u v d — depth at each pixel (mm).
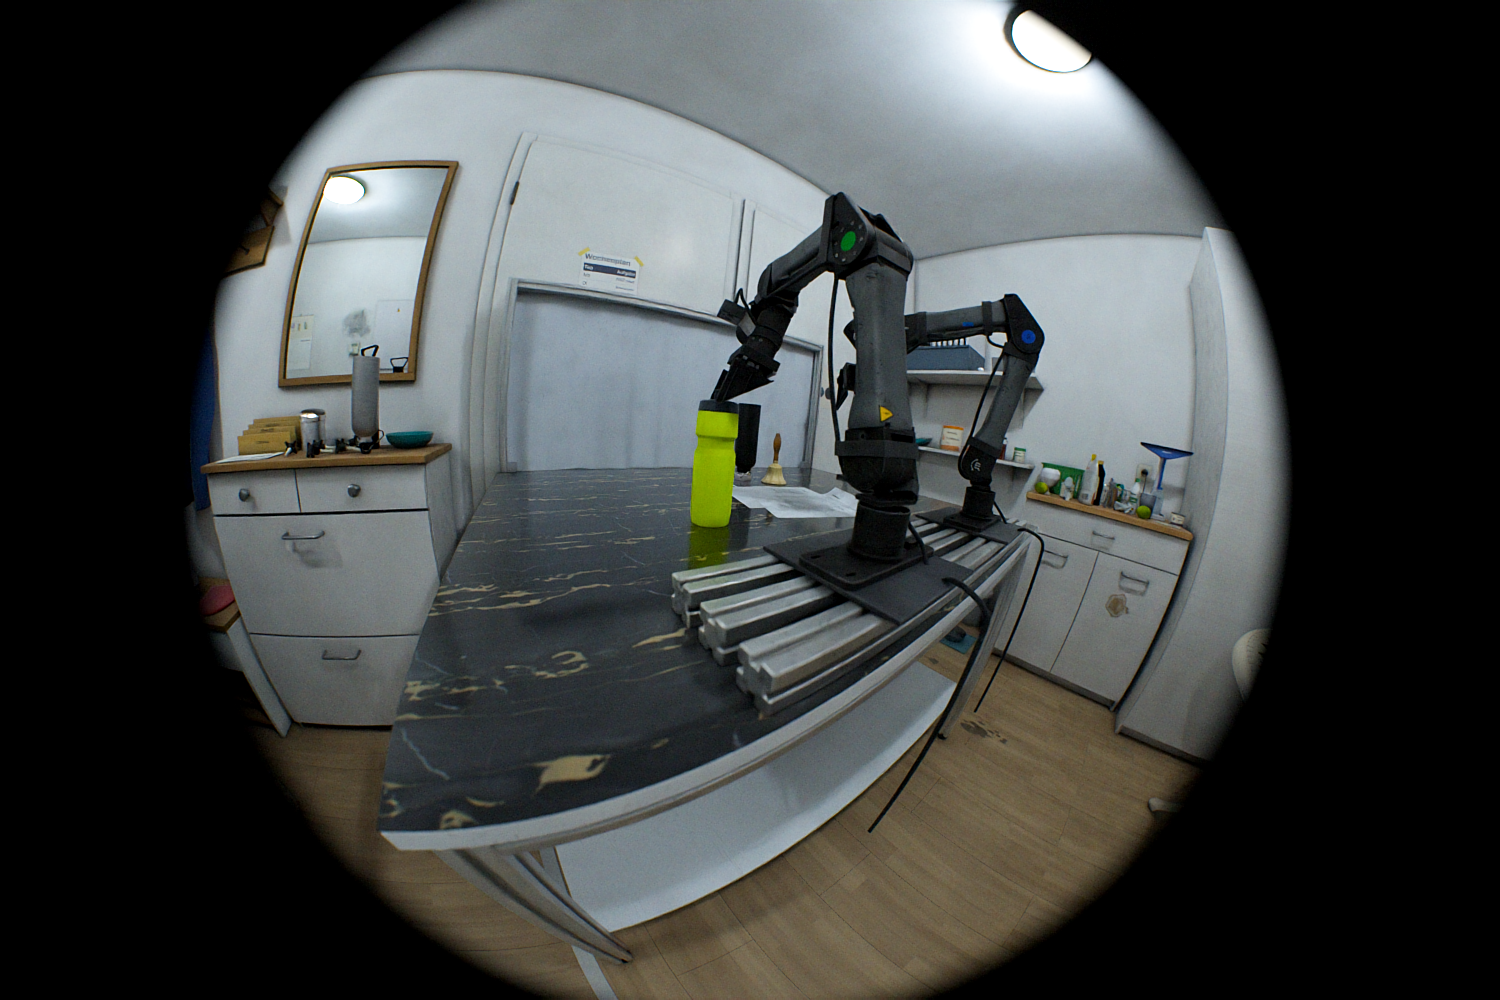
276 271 328
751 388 545
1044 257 1252
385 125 372
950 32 338
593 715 176
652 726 177
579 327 920
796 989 188
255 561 326
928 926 287
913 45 444
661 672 228
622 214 954
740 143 1120
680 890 340
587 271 952
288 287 385
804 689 208
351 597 527
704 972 234
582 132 790
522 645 226
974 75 473
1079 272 1105
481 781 108
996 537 478
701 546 490
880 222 364
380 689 574
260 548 339
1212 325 433
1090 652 920
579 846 389
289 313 410
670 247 1082
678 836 456
